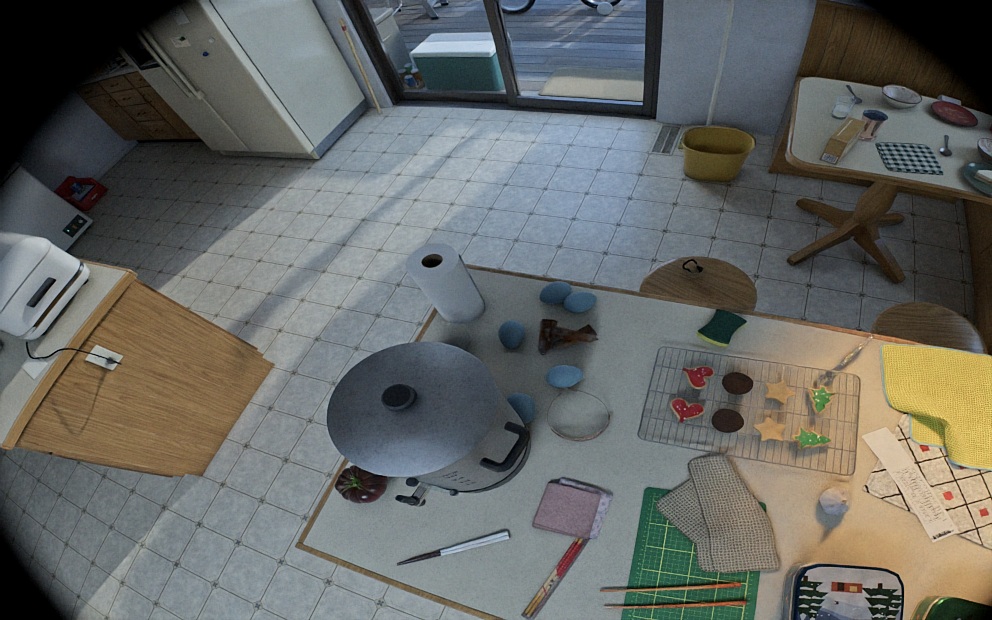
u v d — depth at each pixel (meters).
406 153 2.925
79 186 3.239
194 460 1.971
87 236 3.111
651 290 1.443
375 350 2.224
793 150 1.501
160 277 2.727
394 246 2.535
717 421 0.920
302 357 2.267
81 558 1.910
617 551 0.854
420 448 0.590
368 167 2.913
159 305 1.624
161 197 3.164
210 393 1.960
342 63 2.847
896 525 0.795
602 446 0.953
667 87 2.484
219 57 2.201
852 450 0.874
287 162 3.092
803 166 1.480
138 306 1.549
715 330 1.012
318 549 0.931
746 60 2.173
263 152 3.085
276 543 1.840
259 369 2.185
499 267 2.359
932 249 2.056
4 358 1.369
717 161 2.278
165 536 1.915
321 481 1.945
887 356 0.950
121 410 1.595
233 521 1.910
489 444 0.650
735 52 2.149
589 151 2.687
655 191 2.460
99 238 3.064
